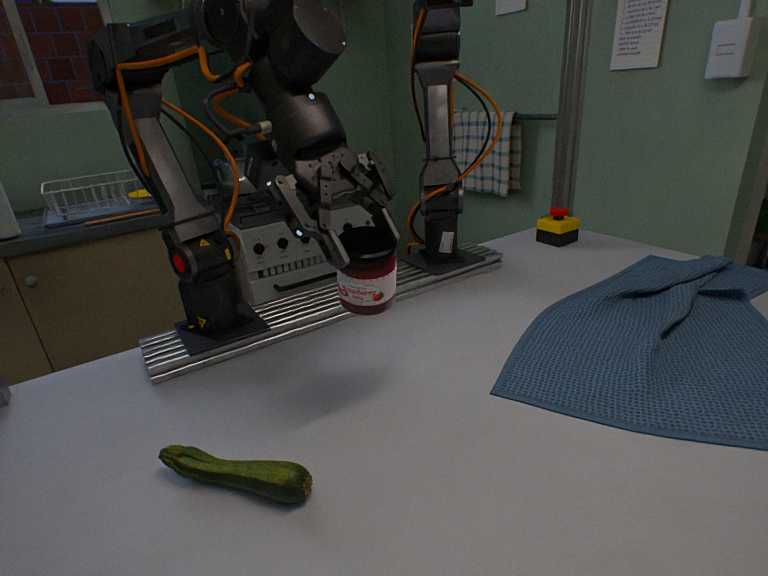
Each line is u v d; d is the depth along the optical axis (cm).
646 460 49.0
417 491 47.6
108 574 41.9
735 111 113.0
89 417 63.3
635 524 42.3
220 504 48.1
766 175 122.3
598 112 142.7
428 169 90.8
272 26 44.5
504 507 45.1
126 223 145.9
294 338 78.9
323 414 60.0
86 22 450.2
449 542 42.1
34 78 166.8
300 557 41.9
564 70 107.3
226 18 46.8
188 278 69.6
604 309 78.0
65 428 61.5
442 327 78.4
